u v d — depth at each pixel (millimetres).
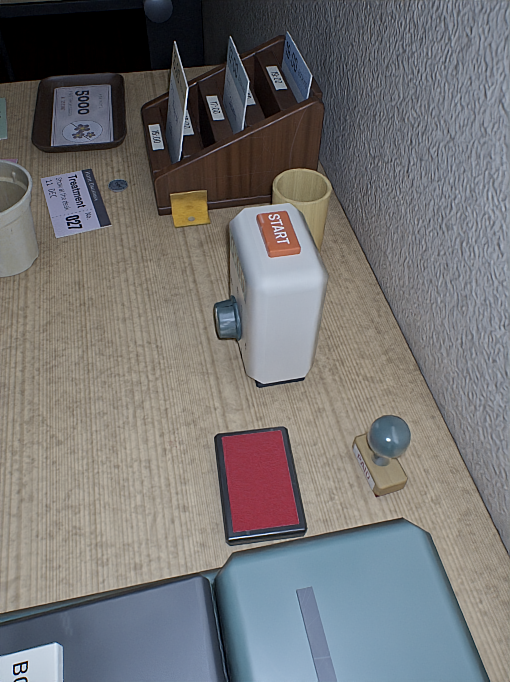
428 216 478
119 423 490
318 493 455
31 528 433
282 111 597
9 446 475
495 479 437
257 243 432
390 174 538
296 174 575
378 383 521
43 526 434
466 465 479
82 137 742
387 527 274
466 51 390
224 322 483
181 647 259
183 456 472
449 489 459
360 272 607
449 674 232
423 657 236
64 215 653
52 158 721
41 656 257
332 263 615
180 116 614
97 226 642
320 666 232
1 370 522
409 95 478
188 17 1533
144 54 2524
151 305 573
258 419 495
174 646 260
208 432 487
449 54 410
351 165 633
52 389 510
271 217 441
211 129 626
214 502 449
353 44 576
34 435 482
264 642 238
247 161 624
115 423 490
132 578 413
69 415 494
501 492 431
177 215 655
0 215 523
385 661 235
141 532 433
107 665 258
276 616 244
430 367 517
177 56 618
